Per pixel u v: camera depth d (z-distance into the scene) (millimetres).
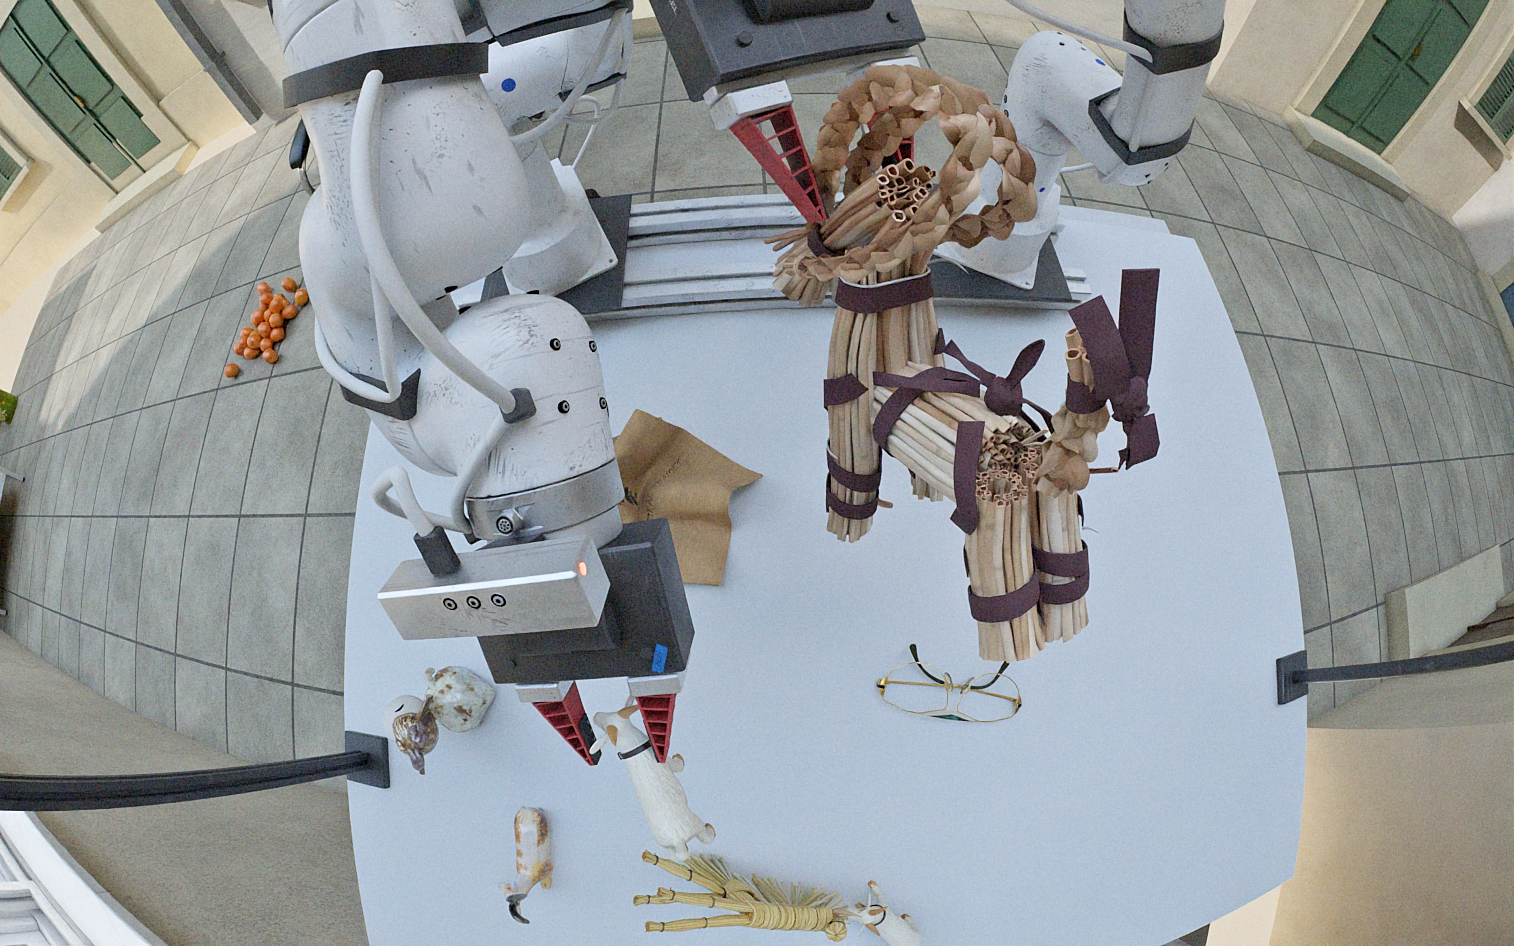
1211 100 1864
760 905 353
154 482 1503
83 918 210
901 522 556
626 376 620
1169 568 520
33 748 485
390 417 239
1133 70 240
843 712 505
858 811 474
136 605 1349
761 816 478
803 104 1788
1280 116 1878
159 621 1328
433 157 167
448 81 164
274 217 1871
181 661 1282
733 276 611
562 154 1772
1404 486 1217
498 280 619
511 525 224
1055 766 471
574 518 239
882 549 549
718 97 196
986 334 615
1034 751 478
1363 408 1327
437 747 507
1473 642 730
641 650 262
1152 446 151
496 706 520
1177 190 1638
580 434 239
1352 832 687
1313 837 832
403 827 478
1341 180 1732
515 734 510
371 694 525
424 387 229
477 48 165
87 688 1213
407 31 144
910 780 480
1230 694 469
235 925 395
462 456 231
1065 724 483
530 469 227
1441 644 915
